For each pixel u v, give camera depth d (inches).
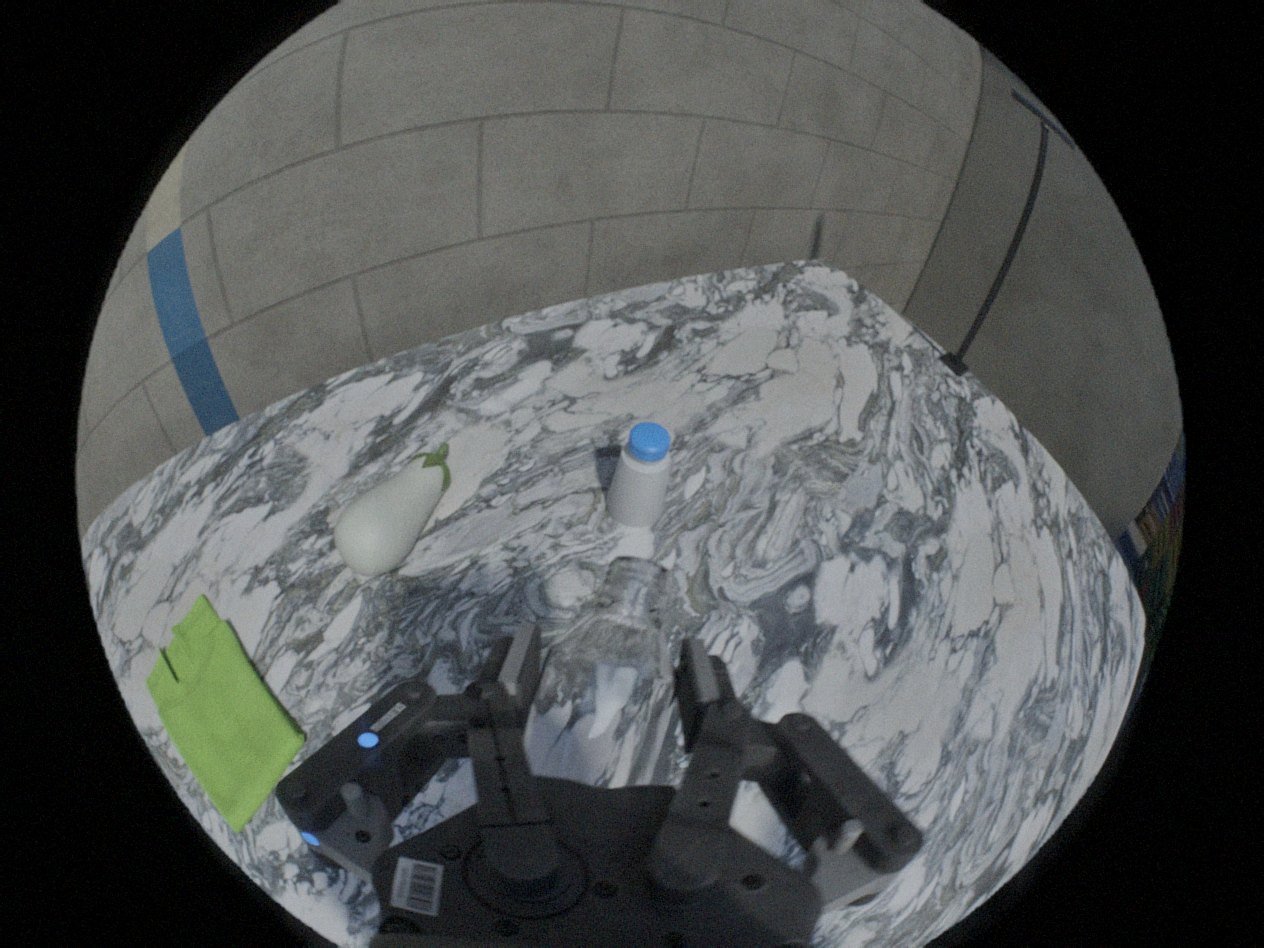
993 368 59.23
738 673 16.89
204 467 18.68
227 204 14.12
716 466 23.25
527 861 2.30
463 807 12.46
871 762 14.70
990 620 19.19
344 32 10.63
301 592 16.11
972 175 47.18
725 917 2.12
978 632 18.71
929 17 20.69
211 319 17.80
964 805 12.95
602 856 2.71
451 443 22.05
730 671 16.92
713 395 26.56
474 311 29.67
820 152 34.62
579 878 2.47
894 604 19.43
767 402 26.87
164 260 12.74
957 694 16.59
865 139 35.66
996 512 24.14
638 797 3.39
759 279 37.09
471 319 29.99
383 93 15.63
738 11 20.01
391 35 12.80
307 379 25.08
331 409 22.43
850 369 30.62
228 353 19.97
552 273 31.04
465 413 23.37
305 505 18.64
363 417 22.37
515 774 3.23
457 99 18.35
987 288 54.73
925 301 65.65
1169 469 65.91
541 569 18.67
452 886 2.17
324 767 2.88
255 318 20.00
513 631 16.89
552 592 18.12
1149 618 42.07
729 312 32.68
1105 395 41.45
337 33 10.35
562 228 28.74
